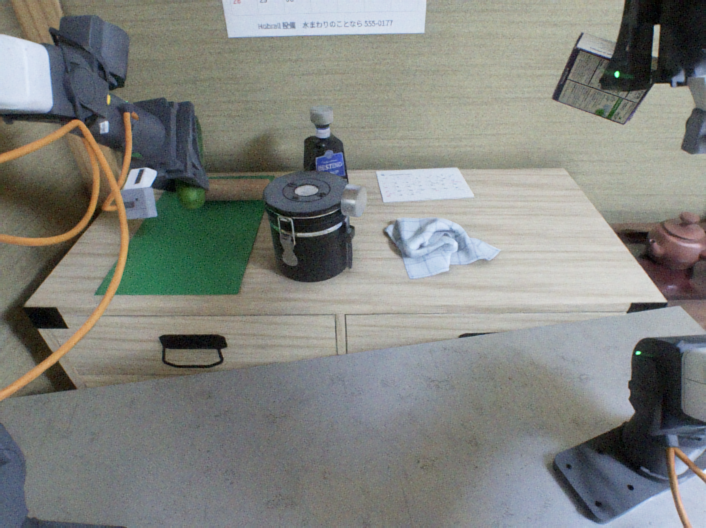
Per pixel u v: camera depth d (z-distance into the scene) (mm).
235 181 861
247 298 664
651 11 354
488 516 409
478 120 921
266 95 894
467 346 571
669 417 396
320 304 651
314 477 442
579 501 414
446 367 545
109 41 460
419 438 473
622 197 1029
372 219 825
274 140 954
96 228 823
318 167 810
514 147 957
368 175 962
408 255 720
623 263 709
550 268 704
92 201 438
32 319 675
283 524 407
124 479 442
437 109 908
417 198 878
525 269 703
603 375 529
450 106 904
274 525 407
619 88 398
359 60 851
